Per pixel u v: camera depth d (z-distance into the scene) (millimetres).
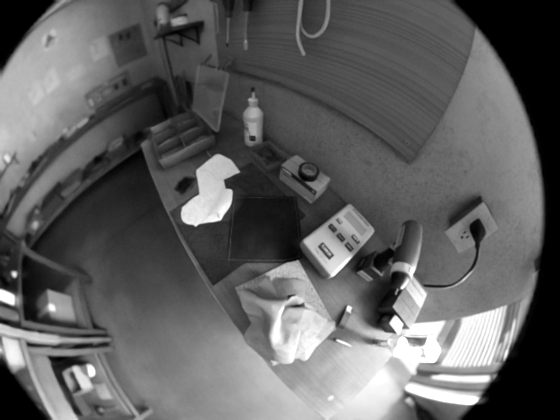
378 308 302
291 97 428
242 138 621
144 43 1052
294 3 181
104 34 625
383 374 680
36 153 838
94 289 1027
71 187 1308
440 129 158
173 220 440
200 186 493
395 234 372
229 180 504
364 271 330
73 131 942
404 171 276
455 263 210
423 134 188
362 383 213
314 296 336
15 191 651
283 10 213
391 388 579
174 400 644
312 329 272
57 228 1329
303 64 306
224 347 908
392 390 563
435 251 265
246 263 382
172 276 1155
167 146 570
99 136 1524
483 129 72
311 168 442
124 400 446
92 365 523
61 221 1387
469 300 162
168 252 1252
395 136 244
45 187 1181
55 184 1316
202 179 509
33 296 760
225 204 433
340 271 366
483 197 115
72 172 1477
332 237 361
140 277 1133
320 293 342
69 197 1313
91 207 1493
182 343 904
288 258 383
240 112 694
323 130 414
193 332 952
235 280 362
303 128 470
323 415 180
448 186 190
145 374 728
